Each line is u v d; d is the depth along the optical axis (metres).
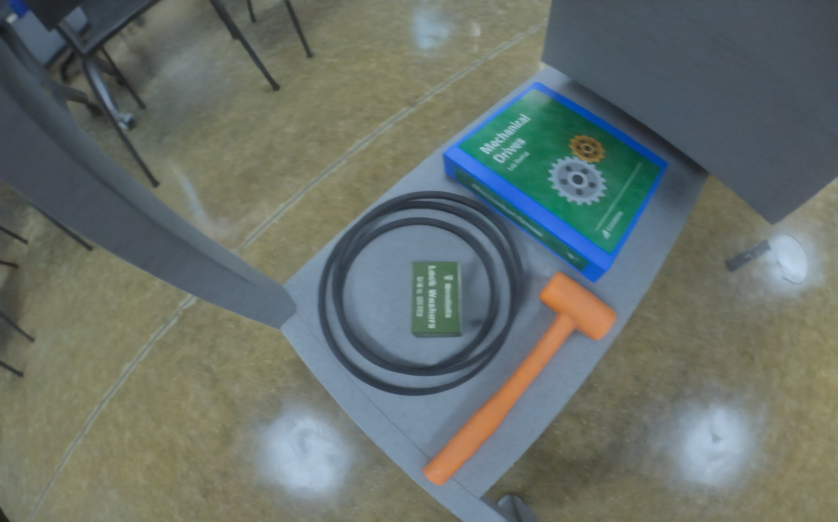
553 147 0.539
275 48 1.063
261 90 0.948
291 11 0.890
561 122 0.573
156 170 0.803
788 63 0.268
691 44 0.353
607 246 0.451
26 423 0.329
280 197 0.758
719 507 0.429
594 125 0.577
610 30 0.428
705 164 0.460
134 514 0.340
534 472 0.502
